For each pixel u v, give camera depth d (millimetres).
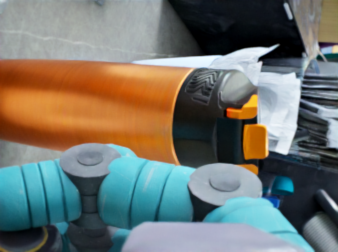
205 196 167
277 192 816
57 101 335
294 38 650
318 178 877
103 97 316
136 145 310
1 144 430
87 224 188
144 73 315
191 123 283
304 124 588
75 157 189
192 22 695
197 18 680
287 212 878
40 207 176
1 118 369
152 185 176
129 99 307
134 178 179
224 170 182
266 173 928
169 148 297
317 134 596
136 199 175
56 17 475
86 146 197
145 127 300
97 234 203
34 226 181
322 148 613
